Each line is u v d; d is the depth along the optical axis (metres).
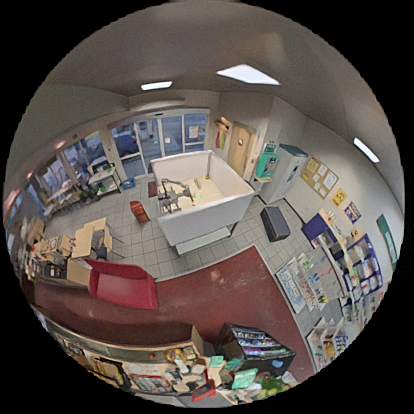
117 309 1.214
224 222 1.769
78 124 0.397
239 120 2.411
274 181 2.769
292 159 2.063
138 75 0.621
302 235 2.622
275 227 2.420
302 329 0.824
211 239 2.316
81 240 1.400
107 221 2.596
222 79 1.104
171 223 1.219
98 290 1.043
